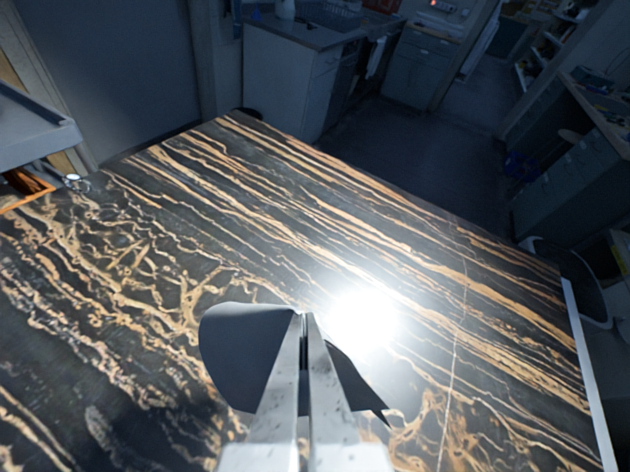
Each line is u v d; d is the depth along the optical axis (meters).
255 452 0.062
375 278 0.640
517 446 0.460
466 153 3.085
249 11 1.707
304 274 0.607
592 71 2.588
